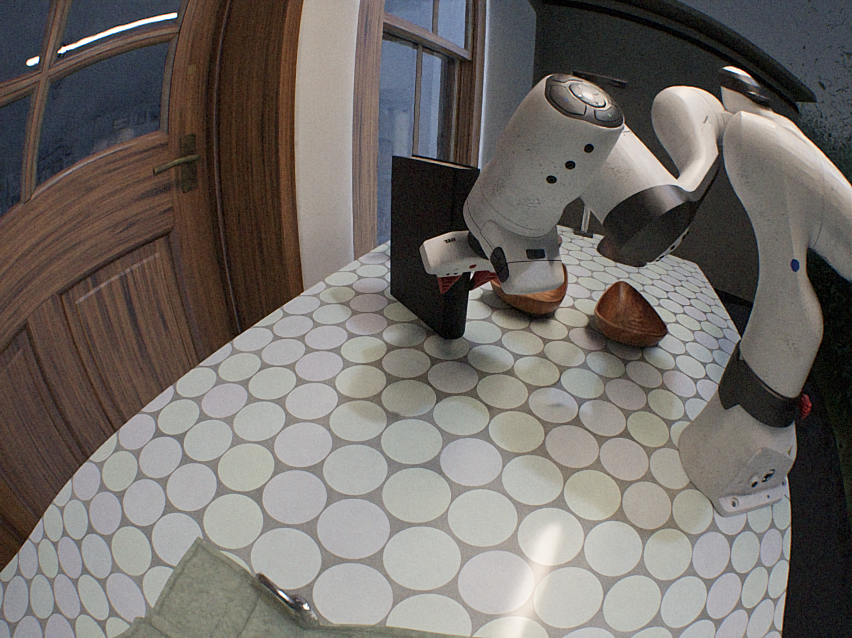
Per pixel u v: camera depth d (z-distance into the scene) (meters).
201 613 0.168
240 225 0.732
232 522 0.262
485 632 0.196
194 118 0.593
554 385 0.453
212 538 0.241
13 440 0.217
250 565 0.229
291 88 0.563
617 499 0.300
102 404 0.544
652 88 2.360
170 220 0.639
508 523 0.288
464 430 0.386
